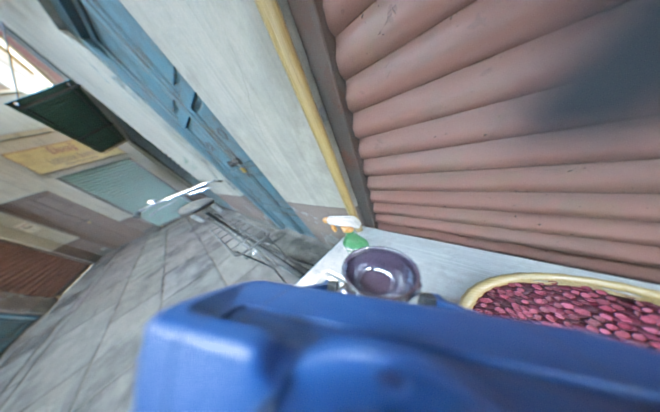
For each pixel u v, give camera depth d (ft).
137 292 6.344
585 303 0.702
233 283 4.854
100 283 8.497
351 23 0.873
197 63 1.477
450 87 0.848
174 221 16.548
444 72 0.822
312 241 5.342
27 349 5.480
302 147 1.629
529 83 0.699
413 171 1.343
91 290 8.085
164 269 7.368
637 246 0.975
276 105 1.370
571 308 0.710
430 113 0.969
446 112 0.933
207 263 6.465
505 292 0.834
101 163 12.409
